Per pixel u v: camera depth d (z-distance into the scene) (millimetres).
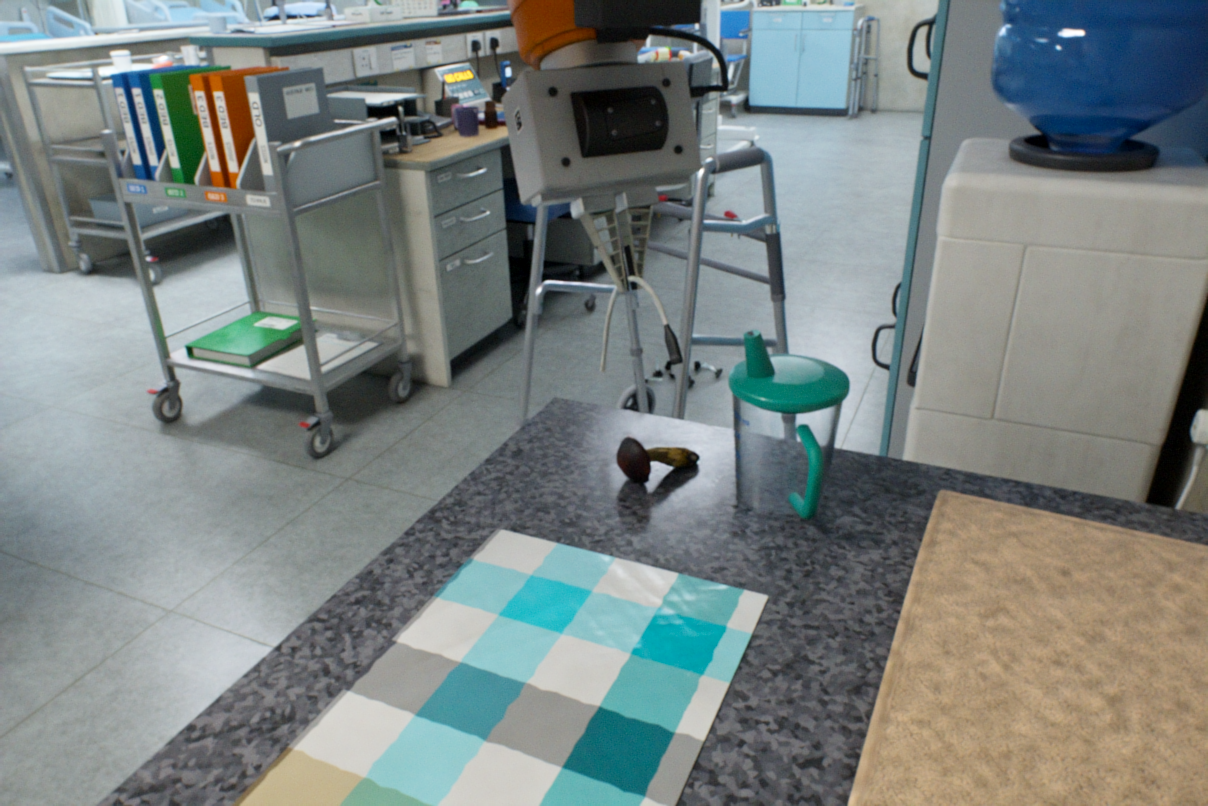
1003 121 1546
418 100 3434
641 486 631
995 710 430
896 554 551
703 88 648
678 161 616
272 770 412
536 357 3138
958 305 1225
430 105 3461
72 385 3016
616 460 665
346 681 464
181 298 3815
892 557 549
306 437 2466
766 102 8042
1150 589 509
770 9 7699
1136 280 1121
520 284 3875
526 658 475
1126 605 497
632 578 535
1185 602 498
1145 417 1183
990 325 1218
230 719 442
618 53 594
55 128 4043
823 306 3535
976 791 388
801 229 4568
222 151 2327
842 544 562
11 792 1501
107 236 4001
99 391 2967
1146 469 1212
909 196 5153
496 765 411
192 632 1859
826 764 408
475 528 588
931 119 1598
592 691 452
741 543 566
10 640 1850
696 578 533
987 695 439
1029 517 578
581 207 610
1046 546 549
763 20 7767
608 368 3036
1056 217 1129
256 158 2319
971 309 1219
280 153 2171
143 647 1821
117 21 8789
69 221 4072
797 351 3130
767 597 516
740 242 4381
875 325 3336
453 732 430
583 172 591
